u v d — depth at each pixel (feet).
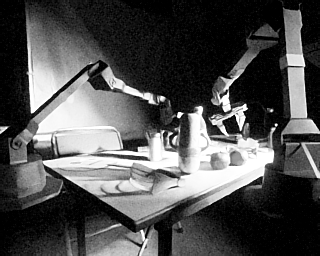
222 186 1.994
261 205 1.458
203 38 9.949
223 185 2.005
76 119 6.065
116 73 6.817
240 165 2.557
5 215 5.256
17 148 1.543
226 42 11.389
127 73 7.125
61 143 4.366
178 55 8.888
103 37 6.372
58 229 4.833
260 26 1.610
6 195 1.489
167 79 8.506
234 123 25.885
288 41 1.494
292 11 1.518
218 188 1.945
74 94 5.907
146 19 7.493
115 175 2.166
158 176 1.712
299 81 1.490
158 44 7.960
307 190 1.309
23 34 13.249
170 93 8.689
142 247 2.678
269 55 21.592
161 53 8.060
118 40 6.731
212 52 10.482
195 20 9.419
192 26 9.314
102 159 2.776
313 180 1.306
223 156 2.339
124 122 7.236
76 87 1.945
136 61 7.343
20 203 1.444
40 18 5.300
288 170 1.430
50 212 5.873
